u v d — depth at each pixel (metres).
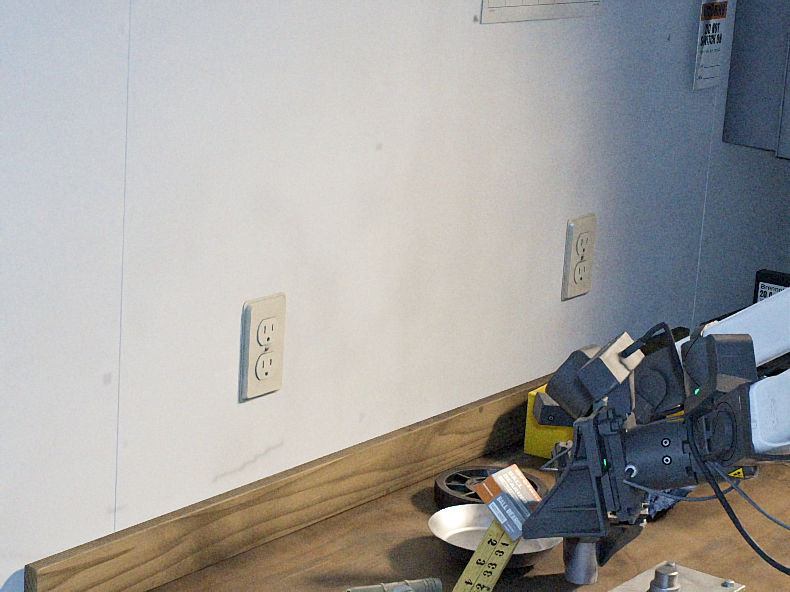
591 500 1.729
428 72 2.340
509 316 2.593
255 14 2.073
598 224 2.730
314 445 2.307
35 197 1.874
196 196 2.056
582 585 2.173
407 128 2.329
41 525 1.969
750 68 2.923
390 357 2.394
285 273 2.200
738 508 2.437
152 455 2.082
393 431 2.416
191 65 2.010
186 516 2.110
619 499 1.722
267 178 2.142
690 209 2.938
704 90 2.898
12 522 1.936
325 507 2.309
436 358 2.475
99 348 1.985
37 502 1.958
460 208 2.451
